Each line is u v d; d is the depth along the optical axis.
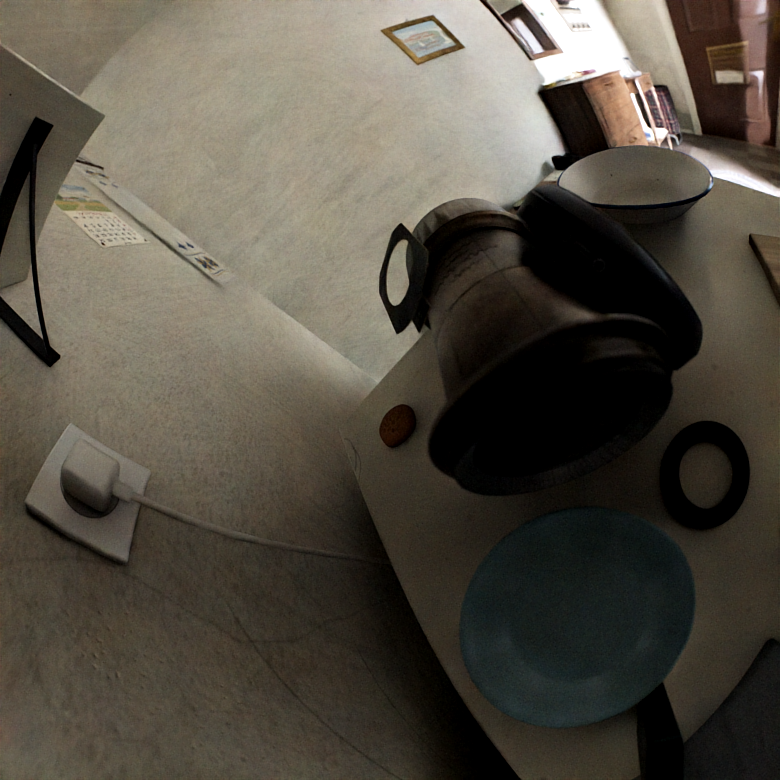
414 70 0.589
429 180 0.908
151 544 0.108
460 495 0.169
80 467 0.073
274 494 0.252
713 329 0.095
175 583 0.102
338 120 0.648
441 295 0.129
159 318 0.285
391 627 0.204
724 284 0.092
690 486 0.080
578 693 0.054
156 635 0.062
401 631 0.206
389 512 0.198
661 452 0.100
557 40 0.487
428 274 0.157
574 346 0.061
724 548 0.050
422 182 0.903
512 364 0.065
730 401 0.077
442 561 0.150
